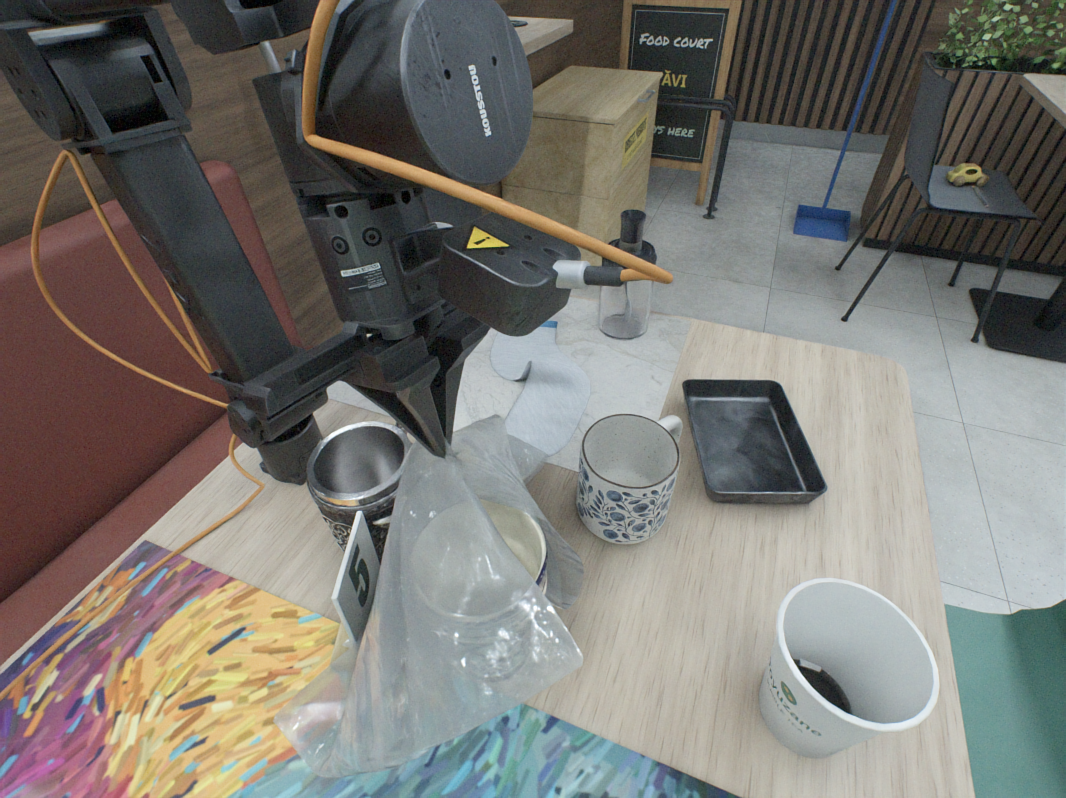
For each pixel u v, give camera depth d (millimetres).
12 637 737
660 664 426
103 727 395
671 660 428
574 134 1921
